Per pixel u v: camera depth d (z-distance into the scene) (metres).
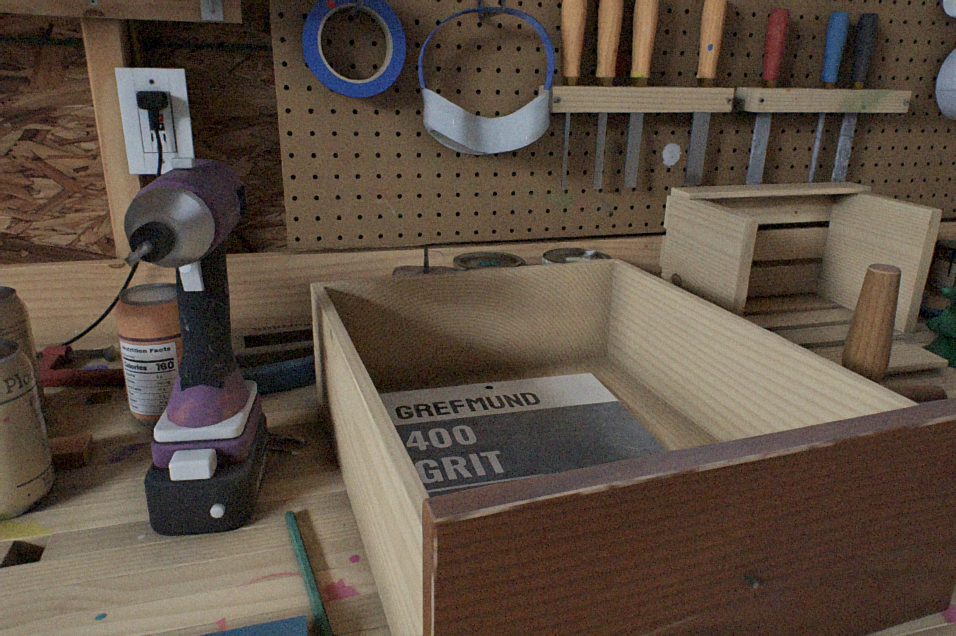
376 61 0.836
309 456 0.615
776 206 0.993
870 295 0.577
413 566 0.350
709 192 0.904
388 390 0.724
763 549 0.378
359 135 0.857
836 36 0.959
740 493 0.358
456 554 0.306
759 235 1.001
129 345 0.625
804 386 0.543
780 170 1.048
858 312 0.588
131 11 0.754
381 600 0.450
